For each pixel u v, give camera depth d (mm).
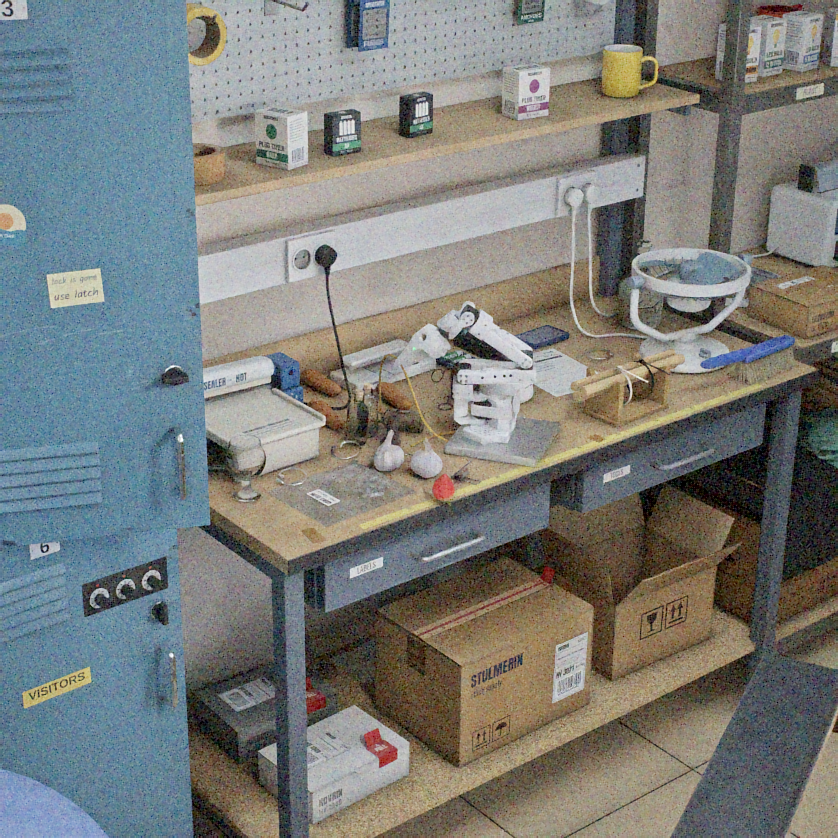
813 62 3737
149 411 2485
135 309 2417
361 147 3108
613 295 3942
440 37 3320
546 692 3397
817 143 4237
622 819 3476
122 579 2721
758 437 3476
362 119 3311
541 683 3377
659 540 3804
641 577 3887
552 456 3065
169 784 2933
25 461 2467
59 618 2665
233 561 3472
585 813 3493
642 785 3582
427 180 3468
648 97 3485
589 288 3652
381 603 3788
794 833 3440
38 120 2277
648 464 3277
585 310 3758
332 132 3028
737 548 3911
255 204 3216
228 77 3042
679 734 3754
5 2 2205
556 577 3654
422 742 3375
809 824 3467
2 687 2644
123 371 2450
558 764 3647
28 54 2239
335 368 3430
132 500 2535
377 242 3286
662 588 3582
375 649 3426
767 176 4155
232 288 3103
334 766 3175
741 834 1981
